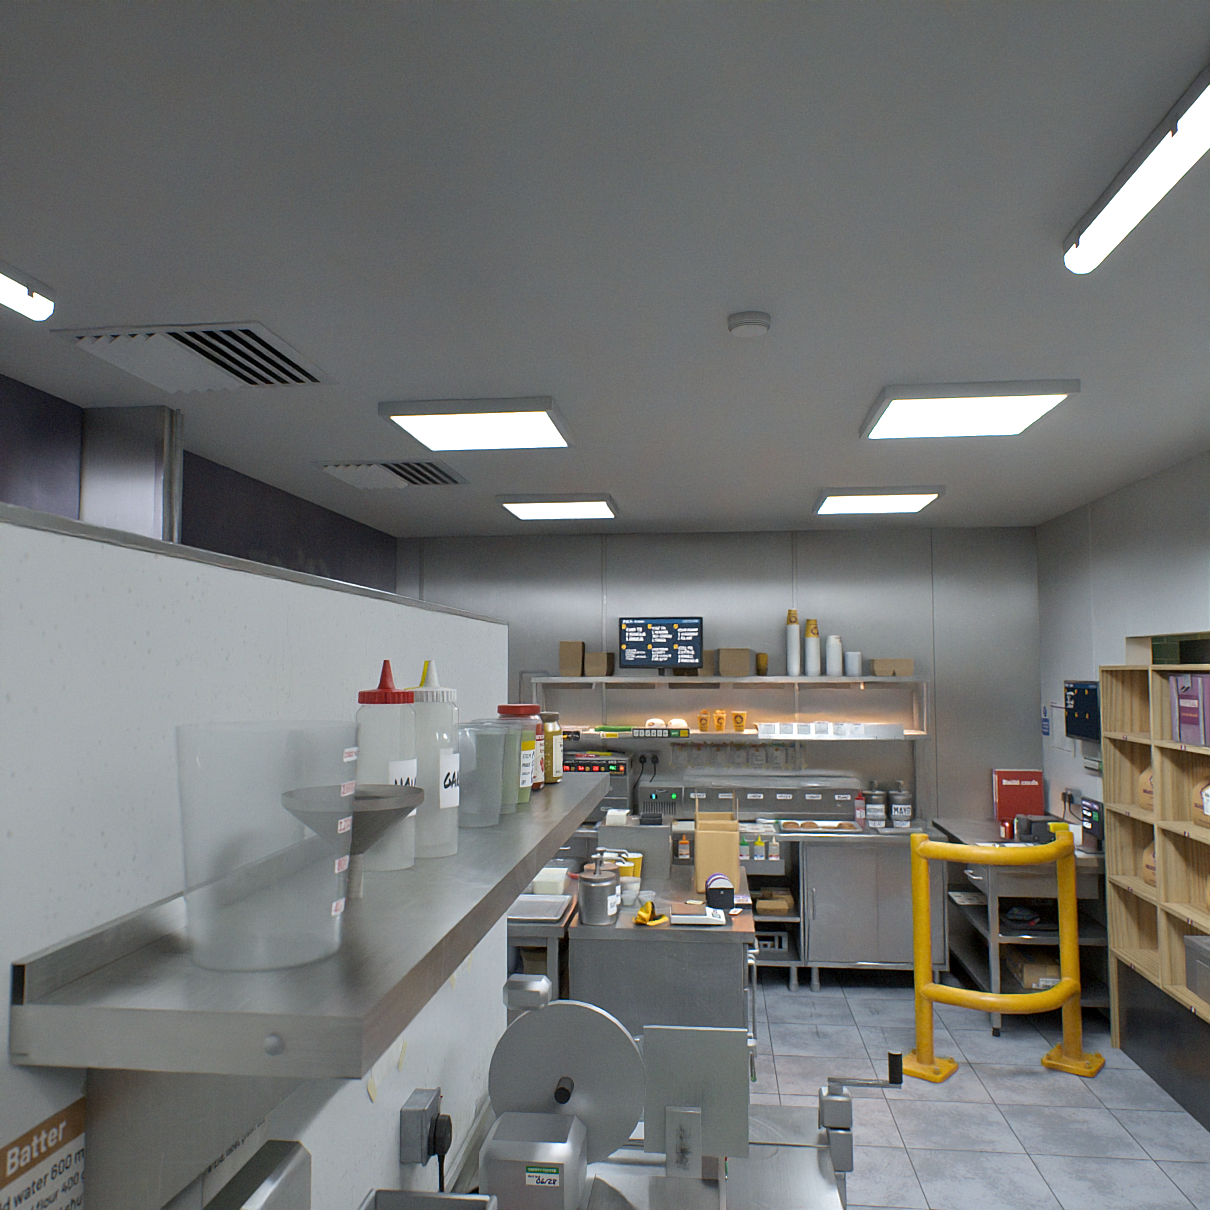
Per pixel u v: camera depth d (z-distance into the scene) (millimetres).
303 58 1510
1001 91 1601
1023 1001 4488
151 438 3481
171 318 2626
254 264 2277
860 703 6565
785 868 6541
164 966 788
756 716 6635
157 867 887
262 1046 678
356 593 1379
